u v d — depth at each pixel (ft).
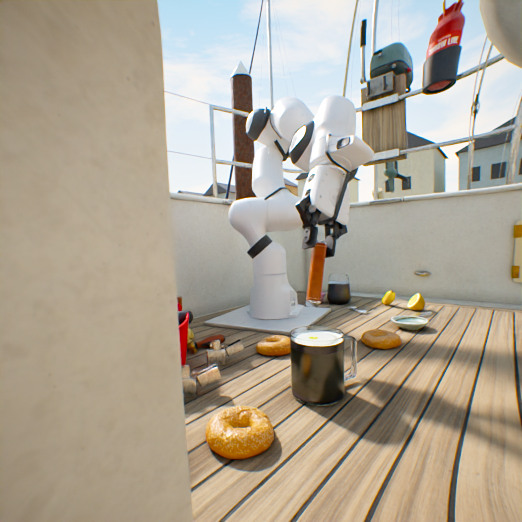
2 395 0.263
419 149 5.246
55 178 0.286
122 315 0.342
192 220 3.515
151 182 0.363
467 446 1.165
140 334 0.359
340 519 0.876
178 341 0.400
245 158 18.027
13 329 0.265
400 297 4.252
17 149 0.264
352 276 4.882
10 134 0.261
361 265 4.768
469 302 3.732
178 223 3.373
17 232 0.265
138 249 0.354
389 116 5.583
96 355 0.322
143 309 0.361
